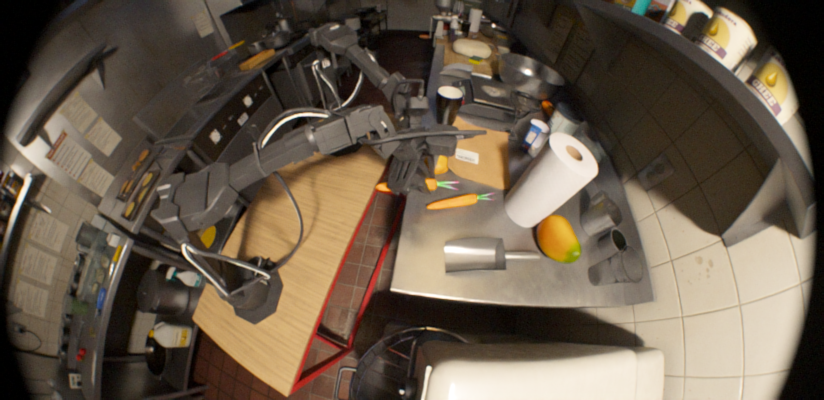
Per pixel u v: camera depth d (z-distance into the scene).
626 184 0.431
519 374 0.217
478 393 0.206
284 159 0.236
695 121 0.165
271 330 0.449
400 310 1.211
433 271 0.433
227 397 0.851
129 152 0.625
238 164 0.222
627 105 0.387
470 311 1.201
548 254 0.402
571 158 0.291
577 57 0.584
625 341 0.340
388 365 0.734
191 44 0.783
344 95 2.336
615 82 0.416
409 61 2.904
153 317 0.866
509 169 0.569
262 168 0.225
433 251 0.453
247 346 0.421
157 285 0.698
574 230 0.476
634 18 0.135
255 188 1.372
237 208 1.261
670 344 0.200
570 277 0.416
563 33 0.634
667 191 0.280
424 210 0.501
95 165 0.389
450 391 0.210
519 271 0.429
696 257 0.186
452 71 0.813
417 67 2.765
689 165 0.206
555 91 0.666
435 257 0.447
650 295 0.292
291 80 1.485
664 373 0.184
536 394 0.197
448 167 0.548
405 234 0.472
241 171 0.216
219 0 0.703
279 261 0.539
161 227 0.989
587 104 0.590
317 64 0.427
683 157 0.221
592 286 0.401
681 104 0.193
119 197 0.564
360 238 1.429
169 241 0.705
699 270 0.173
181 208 0.171
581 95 0.618
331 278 0.522
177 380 0.663
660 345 0.227
